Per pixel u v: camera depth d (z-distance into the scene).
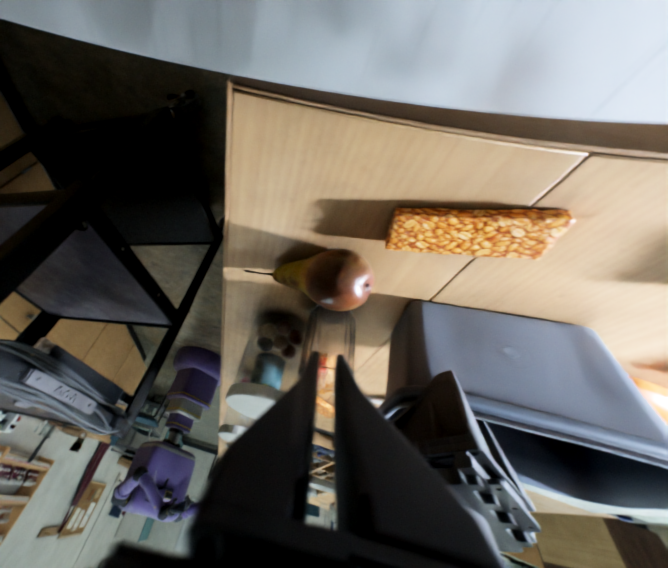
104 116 1.281
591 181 0.231
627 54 0.158
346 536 0.059
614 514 0.653
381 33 0.167
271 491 0.068
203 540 0.065
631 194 0.233
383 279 0.352
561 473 0.333
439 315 0.342
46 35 1.116
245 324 0.517
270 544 0.059
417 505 0.066
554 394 0.283
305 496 0.095
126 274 0.926
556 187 0.238
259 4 0.170
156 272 2.080
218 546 0.062
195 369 2.830
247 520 0.062
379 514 0.064
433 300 0.358
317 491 1.937
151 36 0.195
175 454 2.460
